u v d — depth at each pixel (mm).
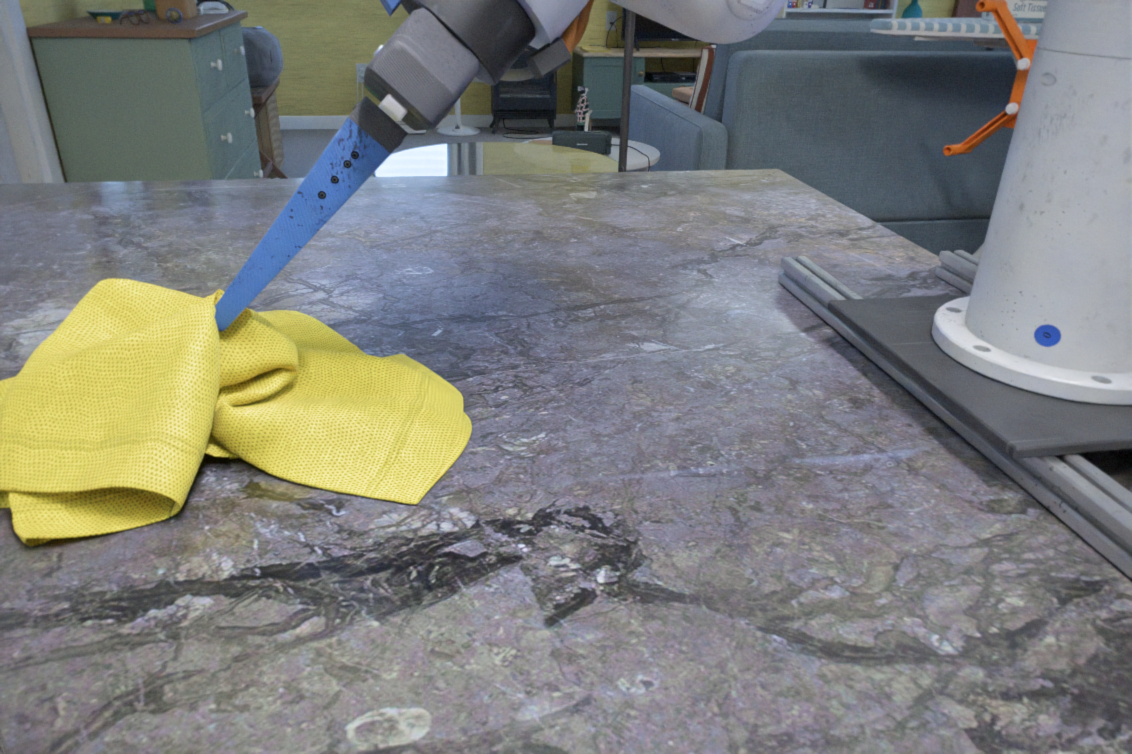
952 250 2662
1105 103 363
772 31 2374
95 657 276
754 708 263
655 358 496
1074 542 343
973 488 378
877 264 664
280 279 603
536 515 352
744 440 412
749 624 296
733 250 689
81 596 302
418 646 283
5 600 299
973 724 259
